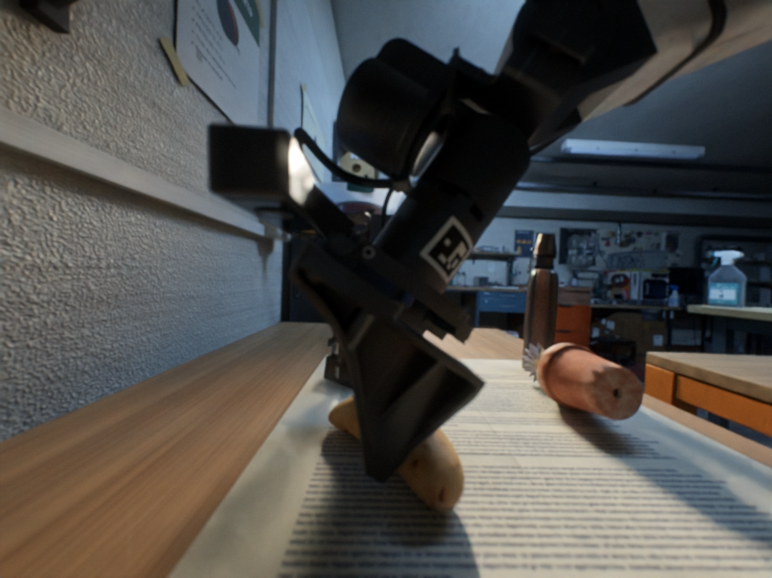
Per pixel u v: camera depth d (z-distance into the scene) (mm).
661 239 3716
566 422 207
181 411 203
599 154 2227
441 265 137
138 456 153
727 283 1011
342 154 1633
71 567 95
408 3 1159
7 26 184
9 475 135
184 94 346
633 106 1764
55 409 220
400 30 1287
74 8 222
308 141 168
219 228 431
